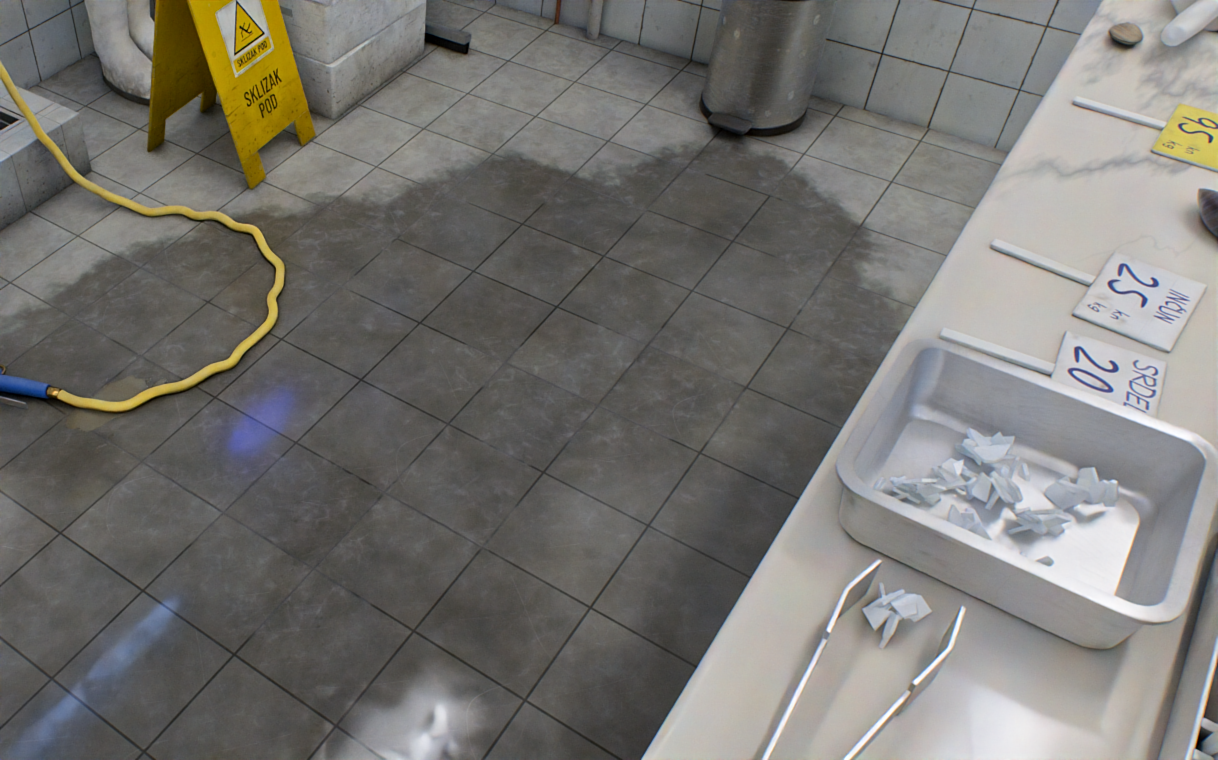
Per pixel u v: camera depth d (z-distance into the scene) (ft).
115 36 9.418
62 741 5.409
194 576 6.062
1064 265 2.851
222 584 6.016
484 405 6.863
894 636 2.134
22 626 5.890
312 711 5.455
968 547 2.064
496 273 7.758
